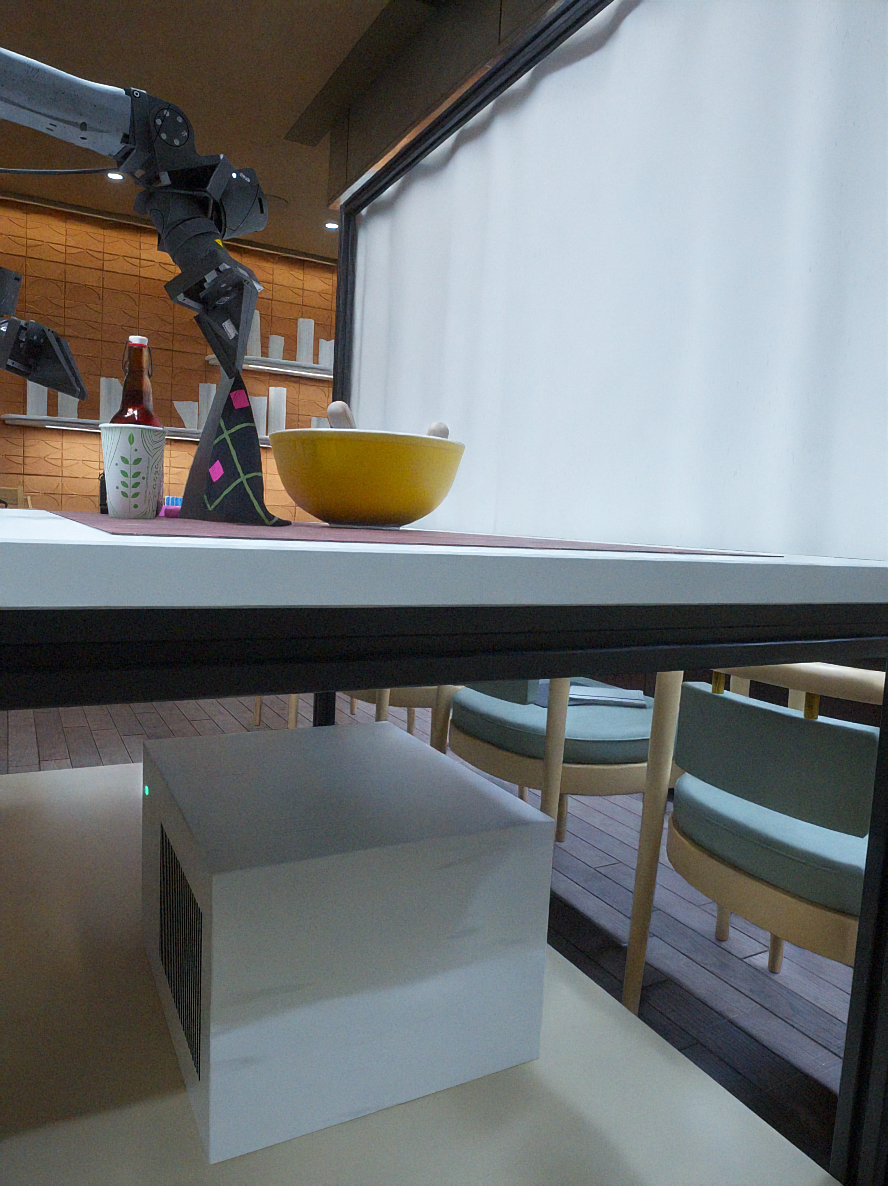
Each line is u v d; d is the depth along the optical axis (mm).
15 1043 840
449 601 408
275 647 387
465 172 1457
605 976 1449
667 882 1856
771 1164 726
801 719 924
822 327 808
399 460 980
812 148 813
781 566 524
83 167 3834
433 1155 721
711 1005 1371
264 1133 716
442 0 2468
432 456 1004
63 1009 903
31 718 2990
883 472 756
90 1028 873
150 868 993
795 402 831
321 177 3843
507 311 1343
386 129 2852
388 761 1013
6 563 311
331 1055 741
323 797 870
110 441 935
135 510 950
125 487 942
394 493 998
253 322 4820
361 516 1024
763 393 886
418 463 994
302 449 986
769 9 863
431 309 1599
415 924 770
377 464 973
